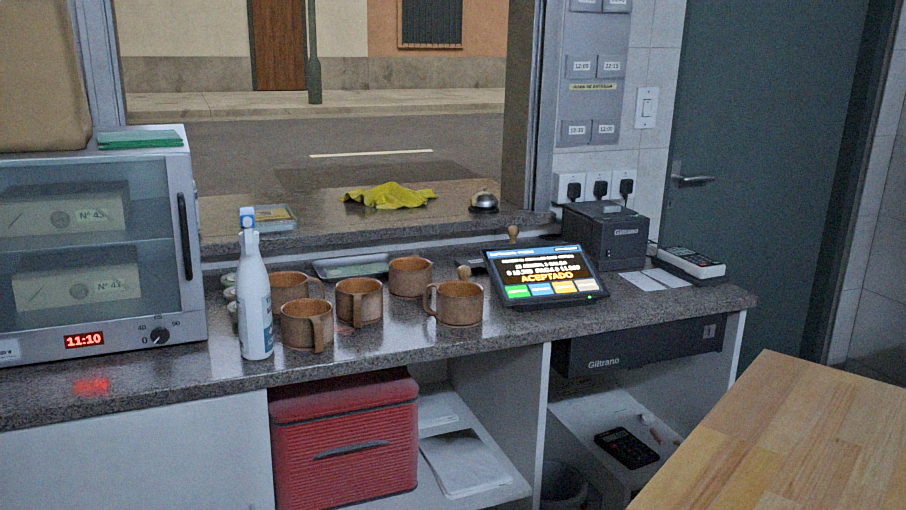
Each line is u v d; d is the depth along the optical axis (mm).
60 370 1200
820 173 2485
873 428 1038
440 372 2004
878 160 2447
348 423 1422
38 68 1111
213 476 1233
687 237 2343
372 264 1727
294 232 1709
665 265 1741
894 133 2436
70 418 1107
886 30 2315
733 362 1677
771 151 2367
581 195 1977
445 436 1731
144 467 1180
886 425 1047
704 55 2146
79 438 1124
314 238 1700
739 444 990
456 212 1919
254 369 1220
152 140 1219
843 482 914
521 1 1858
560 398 2054
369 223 1798
